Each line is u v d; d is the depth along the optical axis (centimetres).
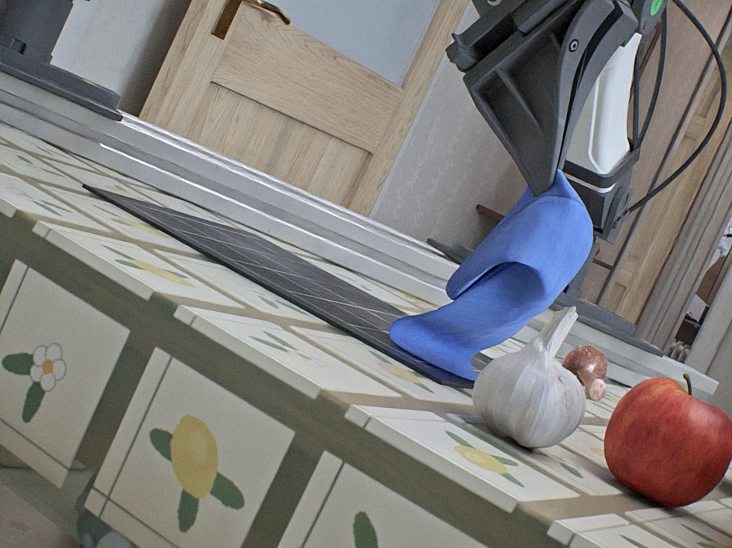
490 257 74.8
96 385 63.3
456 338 81.8
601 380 102.1
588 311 130.3
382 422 56.5
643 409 67.1
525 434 64.0
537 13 75.2
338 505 56.3
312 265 103.8
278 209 114.5
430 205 376.3
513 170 410.8
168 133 122.2
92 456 69.0
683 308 627.5
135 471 61.5
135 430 61.9
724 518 72.6
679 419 65.9
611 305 618.3
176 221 91.7
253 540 63.8
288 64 269.0
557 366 65.9
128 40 249.1
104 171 105.2
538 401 63.7
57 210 73.5
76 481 263.1
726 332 277.3
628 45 109.6
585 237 75.5
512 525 53.5
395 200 358.8
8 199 69.4
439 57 316.3
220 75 252.8
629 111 468.7
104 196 87.6
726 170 603.6
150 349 63.2
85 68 243.0
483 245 77.8
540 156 76.8
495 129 77.9
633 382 128.1
